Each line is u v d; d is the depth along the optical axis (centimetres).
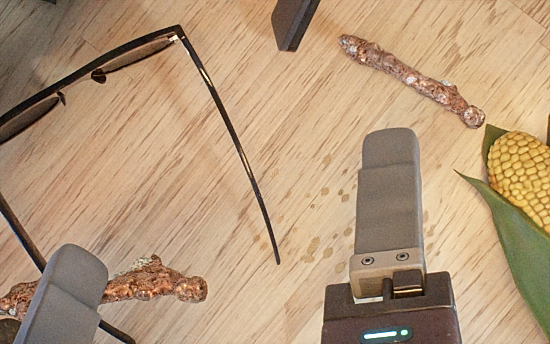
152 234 72.1
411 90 70.6
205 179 71.8
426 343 41.8
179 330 71.8
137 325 72.1
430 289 44.2
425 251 70.4
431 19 70.5
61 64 72.8
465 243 70.2
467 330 70.1
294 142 71.3
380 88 70.8
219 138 71.8
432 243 70.3
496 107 70.1
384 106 70.8
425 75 70.5
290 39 68.7
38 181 72.9
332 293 45.2
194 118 71.9
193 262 71.8
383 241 46.8
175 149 72.0
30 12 73.1
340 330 43.3
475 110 67.9
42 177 72.8
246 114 71.6
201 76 71.9
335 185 71.0
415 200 48.6
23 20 73.1
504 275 69.9
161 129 72.1
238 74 71.7
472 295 70.1
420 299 43.9
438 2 70.5
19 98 73.1
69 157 72.7
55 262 48.8
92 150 72.5
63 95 70.2
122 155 72.4
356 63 71.0
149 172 72.2
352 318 43.8
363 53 69.2
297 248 71.2
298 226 71.2
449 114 70.4
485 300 70.0
